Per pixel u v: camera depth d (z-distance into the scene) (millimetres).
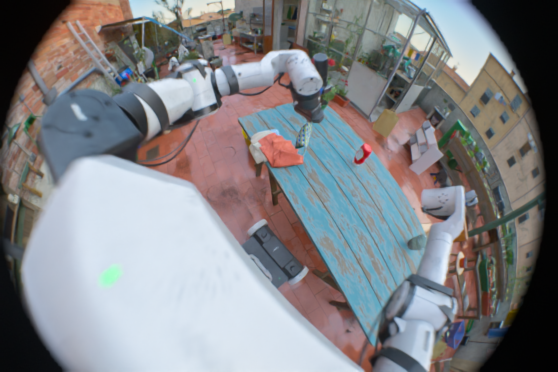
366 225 673
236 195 1537
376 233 655
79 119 50
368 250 621
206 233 59
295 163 783
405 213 698
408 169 1769
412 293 141
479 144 1334
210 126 1951
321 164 810
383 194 746
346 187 757
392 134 2065
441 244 165
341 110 2198
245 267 59
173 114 210
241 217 1446
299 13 1719
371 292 533
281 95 2288
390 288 530
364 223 677
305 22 1834
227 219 1433
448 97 1762
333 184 762
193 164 1684
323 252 623
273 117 957
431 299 113
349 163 822
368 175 794
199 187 1563
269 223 1429
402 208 711
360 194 742
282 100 2222
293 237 1379
